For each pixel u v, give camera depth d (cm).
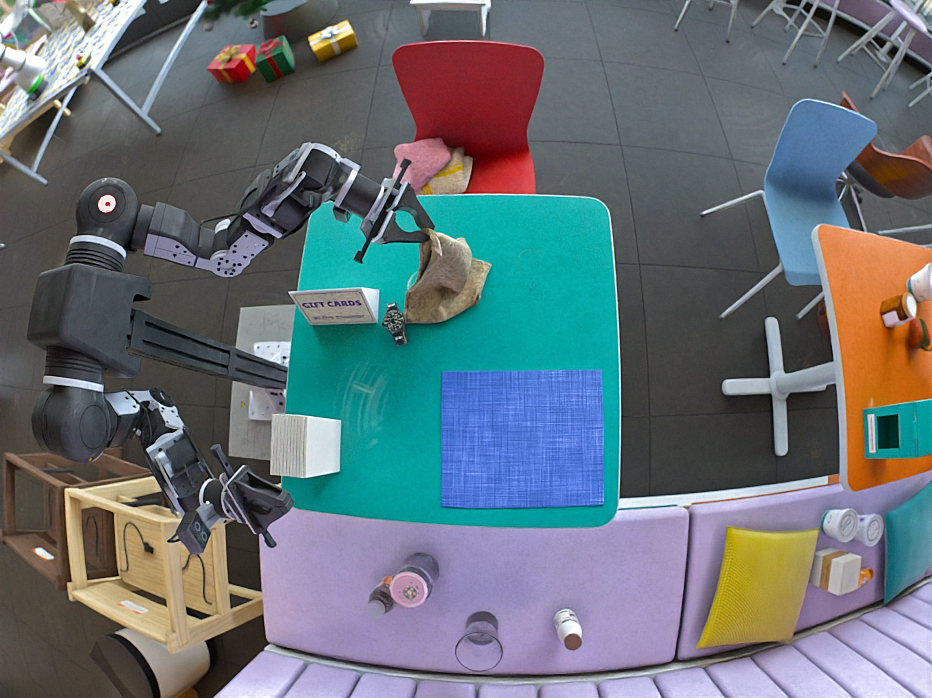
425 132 121.8
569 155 170.3
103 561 104.4
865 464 68.7
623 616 94.8
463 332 82.0
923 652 48.6
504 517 75.1
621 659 92.2
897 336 72.9
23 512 162.1
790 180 113.1
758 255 155.6
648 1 190.2
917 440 52.0
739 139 166.9
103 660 97.3
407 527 104.0
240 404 112.0
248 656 140.8
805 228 111.4
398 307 83.1
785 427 138.0
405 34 194.1
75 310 37.8
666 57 179.4
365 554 103.3
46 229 200.7
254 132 189.0
